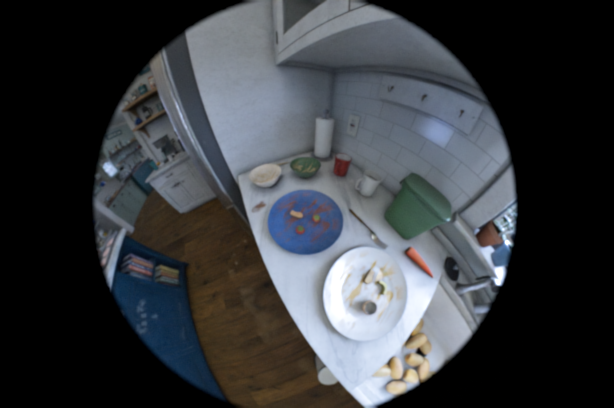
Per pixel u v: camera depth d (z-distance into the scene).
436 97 0.141
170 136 0.951
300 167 0.573
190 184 1.239
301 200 0.440
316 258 0.311
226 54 0.166
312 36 0.114
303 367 0.454
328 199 0.429
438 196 0.226
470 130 0.102
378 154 0.467
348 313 0.207
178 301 0.552
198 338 0.473
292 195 0.444
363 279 0.261
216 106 0.295
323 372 0.321
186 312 0.552
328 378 0.284
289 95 0.413
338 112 0.533
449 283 0.191
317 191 0.451
